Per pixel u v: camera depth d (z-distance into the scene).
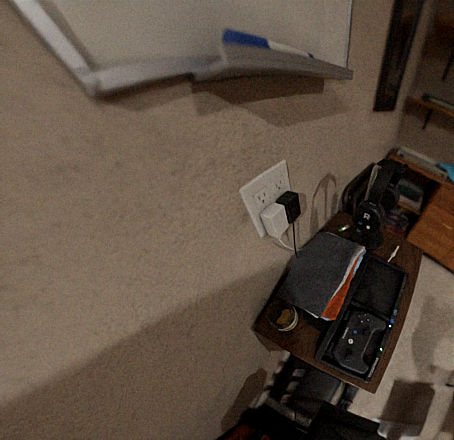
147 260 0.100
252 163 0.163
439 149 0.770
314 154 0.266
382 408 0.959
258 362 0.573
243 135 0.120
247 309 0.354
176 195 0.099
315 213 0.443
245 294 0.321
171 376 0.172
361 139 0.399
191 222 0.134
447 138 0.661
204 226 0.156
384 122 0.462
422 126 0.679
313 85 0.128
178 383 0.191
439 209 0.930
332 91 0.162
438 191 0.817
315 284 0.398
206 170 0.113
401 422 0.915
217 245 0.193
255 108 0.103
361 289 0.438
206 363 0.265
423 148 0.833
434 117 0.579
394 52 0.158
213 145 0.100
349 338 0.363
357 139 0.377
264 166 0.185
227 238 0.205
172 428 0.179
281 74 0.083
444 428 0.876
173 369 0.176
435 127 0.638
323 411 0.378
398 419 0.925
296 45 0.063
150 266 0.106
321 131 0.229
